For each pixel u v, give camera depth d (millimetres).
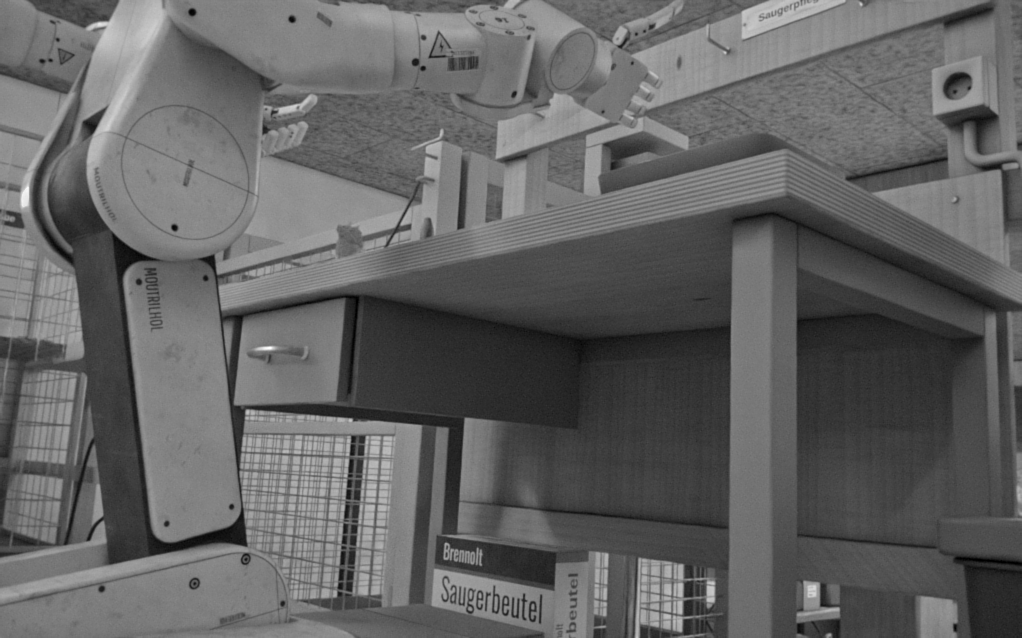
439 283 1121
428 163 2030
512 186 1913
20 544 3391
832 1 1392
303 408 1497
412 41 883
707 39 1490
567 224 887
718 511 1402
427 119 4757
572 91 1041
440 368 1307
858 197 797
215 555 850
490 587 1478
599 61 1024
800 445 1320
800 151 815
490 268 1022
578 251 922
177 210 836
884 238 826
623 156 2477
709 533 1388
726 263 940
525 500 1711
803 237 785
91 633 763
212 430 901
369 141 5130
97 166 797
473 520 1783
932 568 1144
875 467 1235
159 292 873
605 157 2393
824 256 808
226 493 907
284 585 901
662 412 1509
